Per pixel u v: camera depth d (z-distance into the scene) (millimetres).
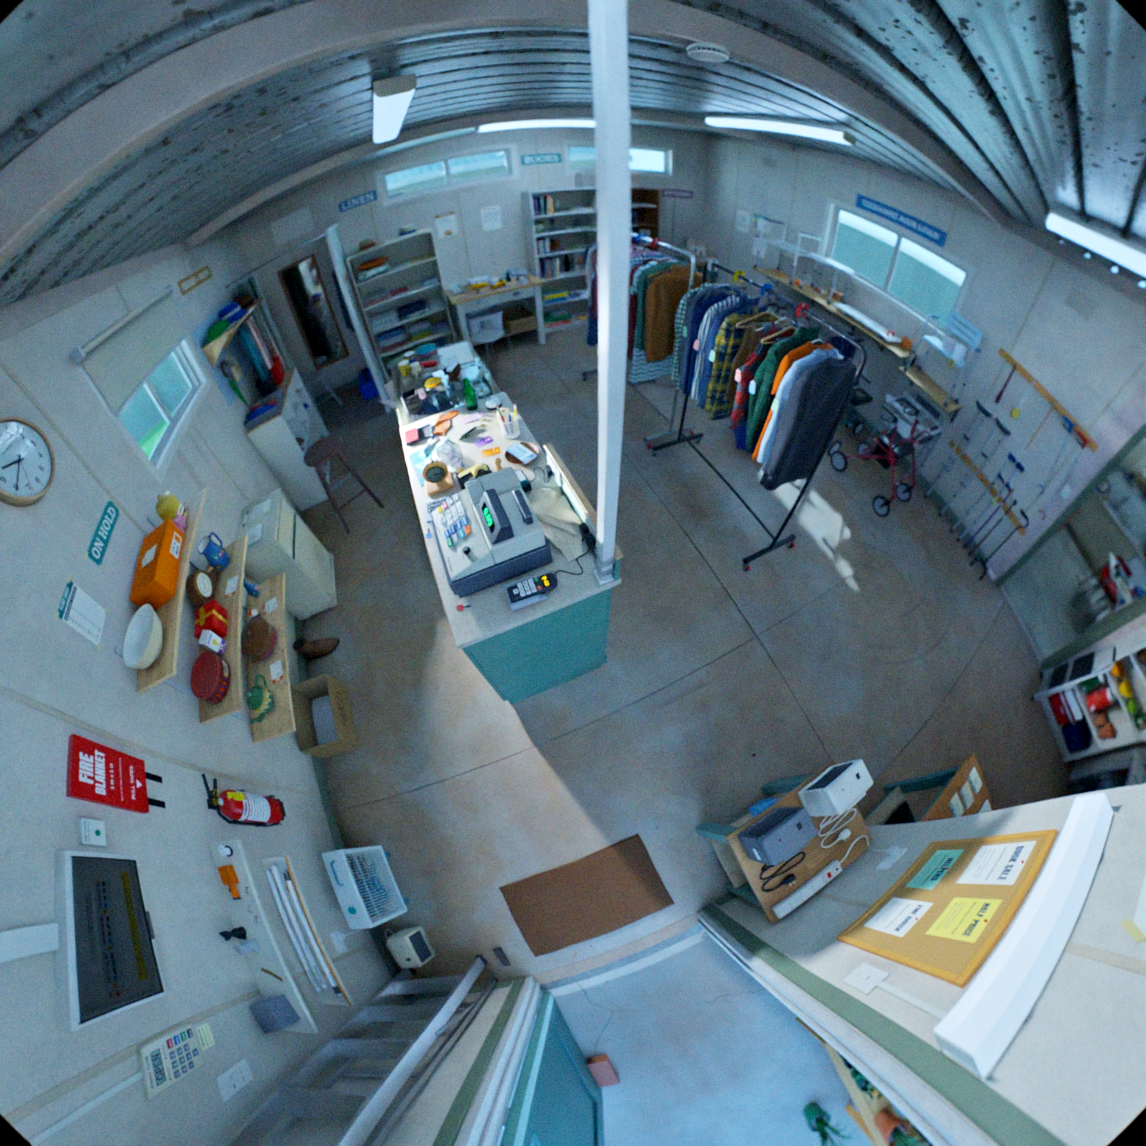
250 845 945
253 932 577
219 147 337
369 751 1904
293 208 1963
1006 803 1195
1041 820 303
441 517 1373
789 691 1986
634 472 2918
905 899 525
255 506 1909
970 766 954
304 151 827
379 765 1863
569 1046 844
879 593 2265
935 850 618
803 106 663
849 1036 214
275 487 2518
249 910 615
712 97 903
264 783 1268
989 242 912
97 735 464
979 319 1422
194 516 1125
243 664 1523
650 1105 592
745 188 2790
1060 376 920
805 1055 633
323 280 2813
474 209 2899
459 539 1305
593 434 3174
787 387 1483
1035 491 1519
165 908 369
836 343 2635
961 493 2379
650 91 951
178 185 376
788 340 1423
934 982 202
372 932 1266
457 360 2129
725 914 1195
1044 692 1398
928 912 401
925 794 1477
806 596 2298
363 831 1649
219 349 1578
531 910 1445
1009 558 1965
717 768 1803
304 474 2685
